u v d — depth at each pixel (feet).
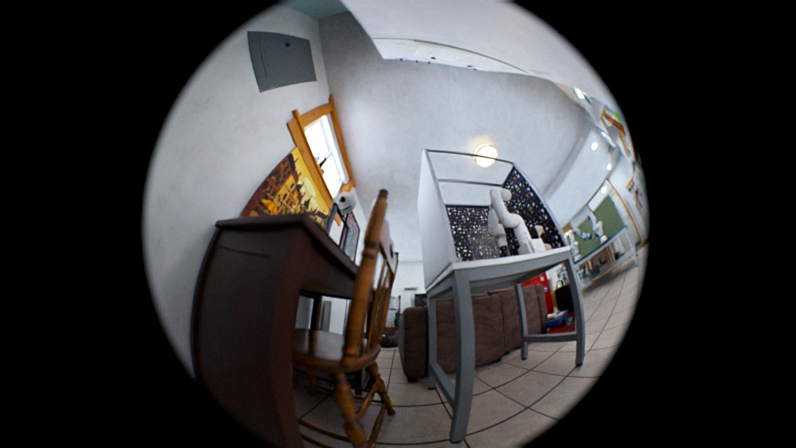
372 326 1.186
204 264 0.505
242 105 0.707
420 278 14.224
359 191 6.896
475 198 7.010
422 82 2.825
